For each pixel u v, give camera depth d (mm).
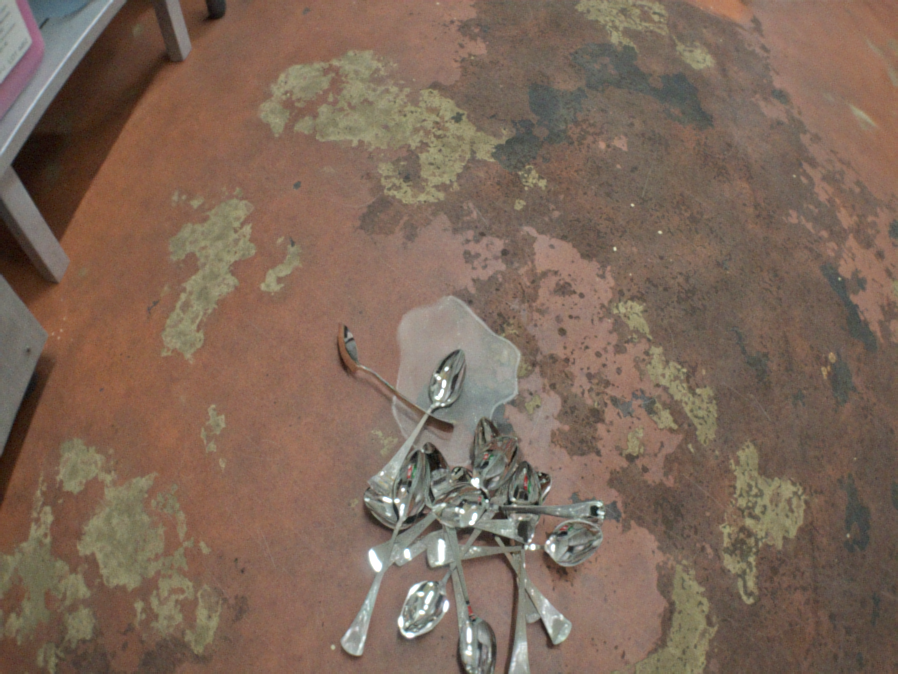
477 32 713
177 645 352
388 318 494
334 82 648
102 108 624
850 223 603
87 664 334
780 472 442
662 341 499
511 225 552
